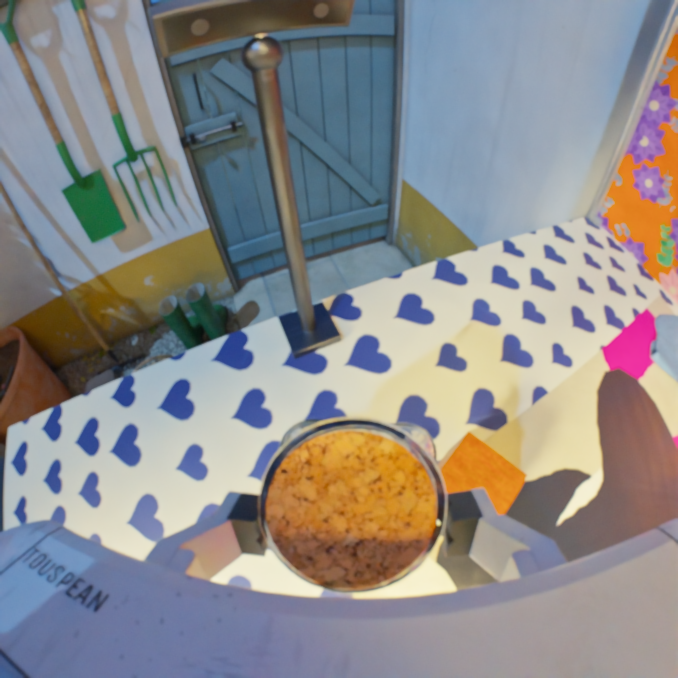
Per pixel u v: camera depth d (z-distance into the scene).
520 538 0.062
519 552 0.057
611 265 0.444
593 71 0.387
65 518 0.243
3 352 1.022
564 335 0.362
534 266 0.440
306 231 1.559
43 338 1.264
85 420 0.322
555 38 0.416
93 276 1.192
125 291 1.345
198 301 1.172
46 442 0.299
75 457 0.291
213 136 0.998
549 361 0.341
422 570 0.225
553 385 0.322
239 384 0.349
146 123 0.831
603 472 0.249
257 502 0.092
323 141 1.199
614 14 0.263
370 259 1.784
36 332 1.213
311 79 0.970
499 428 0.301
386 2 0.752
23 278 0.978
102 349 1.515
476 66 0.699
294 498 0.081
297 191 1.382
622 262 0.450
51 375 1.172
